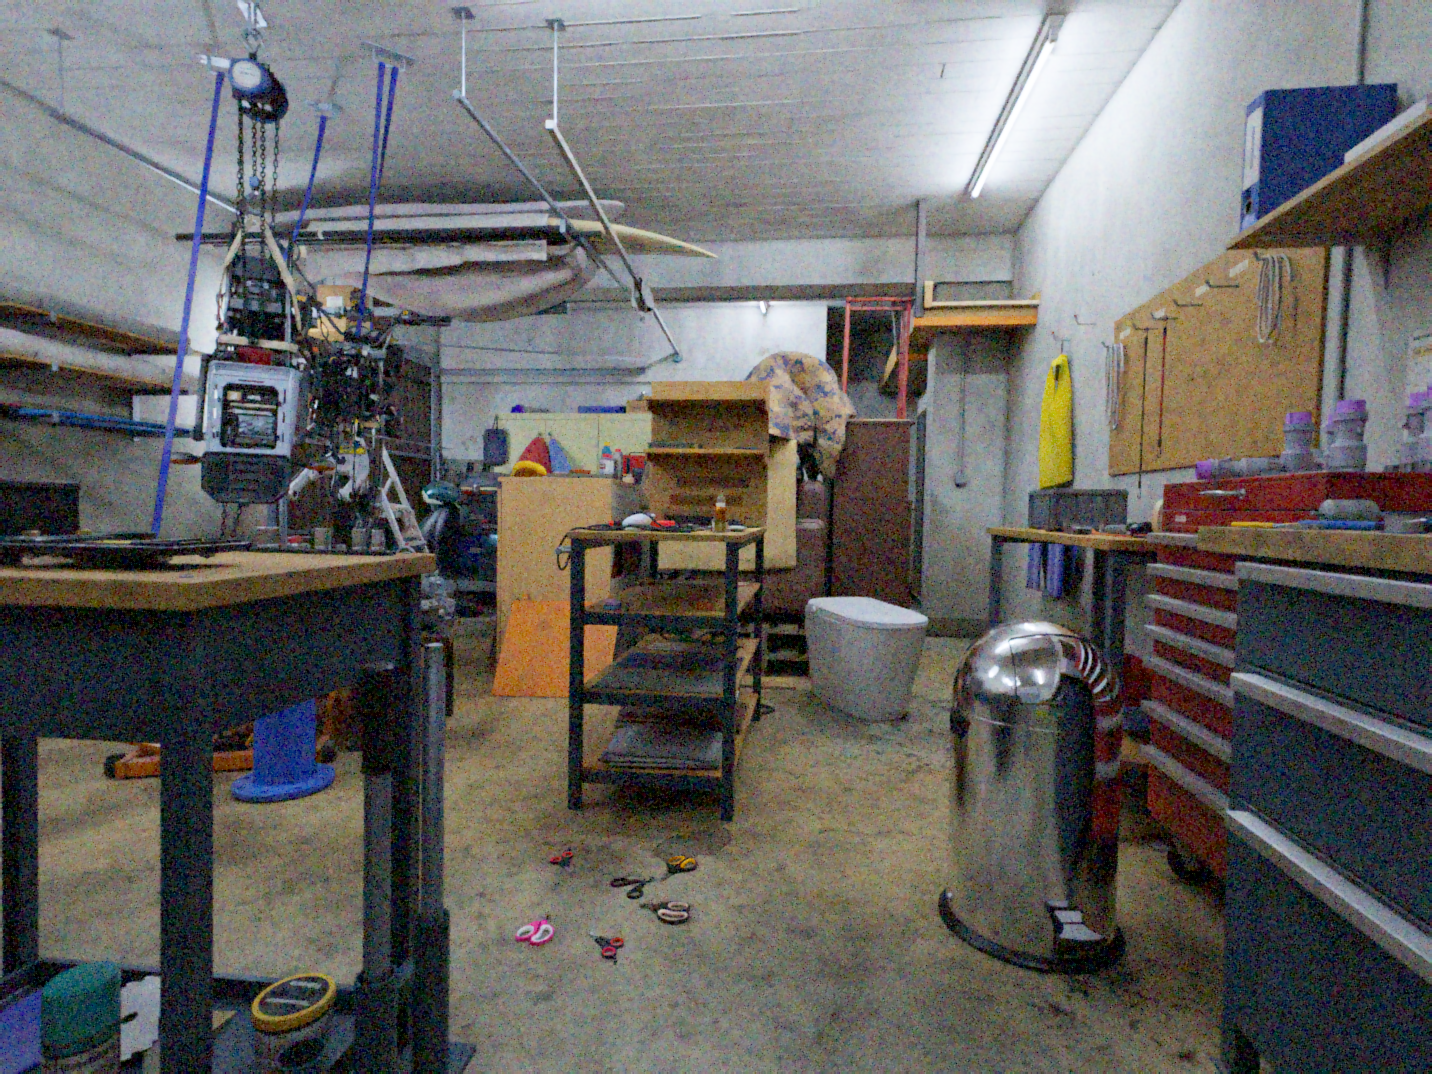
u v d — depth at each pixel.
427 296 4.687
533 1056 1.241
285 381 3.042
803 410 4.078
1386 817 0.882
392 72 3.321
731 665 2.155
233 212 5.014
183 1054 0.714
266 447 3.011
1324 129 1.783
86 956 1.500
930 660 4.586
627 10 2.984
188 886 0.707
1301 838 1.039
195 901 0.715
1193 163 2.745
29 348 3.538
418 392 7.343
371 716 0.881
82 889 1.752
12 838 1.171
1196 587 1.701
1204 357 2.597
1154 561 2.065
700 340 7.340
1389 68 1.815
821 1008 1.371
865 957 1.528
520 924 1.625
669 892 1.768
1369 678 0.911
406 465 7.158
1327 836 0.980
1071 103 3.603
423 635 2.777
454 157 4.271
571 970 1.468
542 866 1.885
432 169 4.430
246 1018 1.108
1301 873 0.977
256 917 1.641
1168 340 2.867
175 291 4.582
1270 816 1.112
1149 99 3.135
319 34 3.188
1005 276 5.268
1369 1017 0.905
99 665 0.720
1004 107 3.645
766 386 3.192
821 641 3.500
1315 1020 0.999
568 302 6.007
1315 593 1.011
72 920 1.625
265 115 3.169
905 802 2.341
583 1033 1.296
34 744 1.188
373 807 0.887
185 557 0.953
